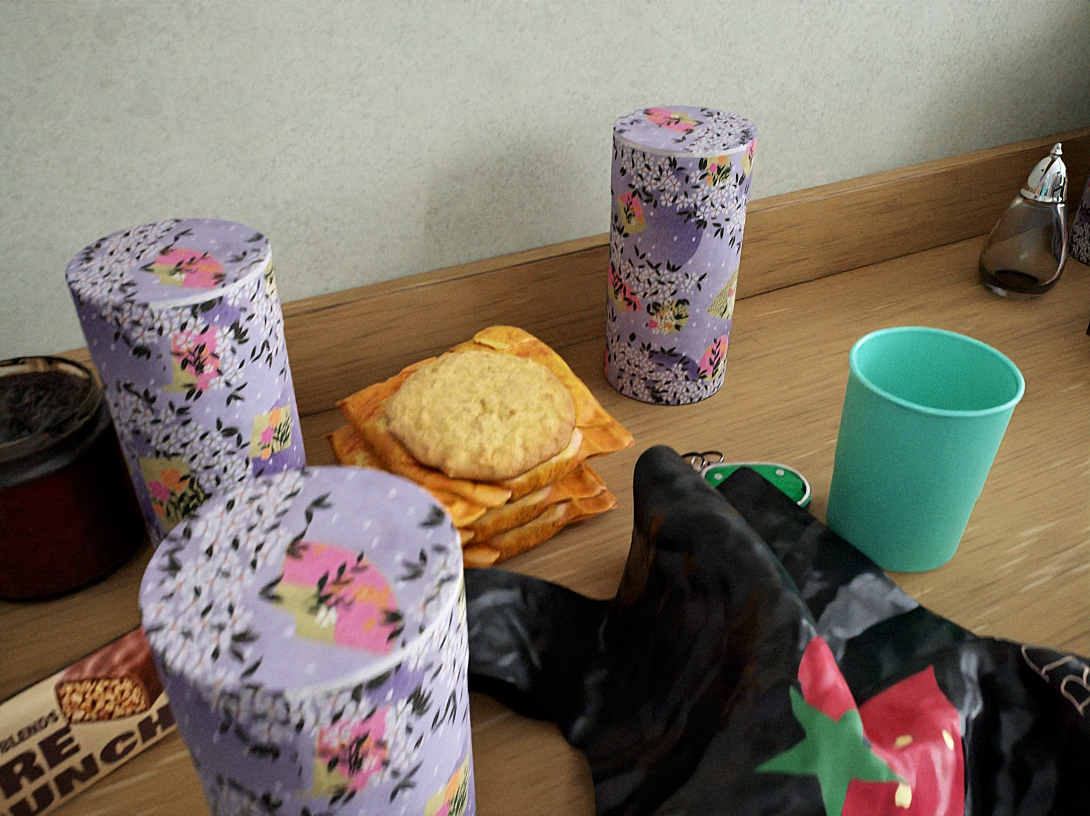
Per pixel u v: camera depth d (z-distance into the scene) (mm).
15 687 403
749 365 617
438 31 507
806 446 544
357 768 226
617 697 387
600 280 619
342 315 544
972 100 726
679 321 544
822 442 547
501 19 520
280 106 489
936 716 313
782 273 695
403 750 232
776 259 685
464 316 583
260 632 219
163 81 457
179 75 459
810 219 680
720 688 332
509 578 394
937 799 291
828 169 693
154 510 417
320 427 559
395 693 220
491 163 562
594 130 583
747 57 609
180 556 239
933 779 293
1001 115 750
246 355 383
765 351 631
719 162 492
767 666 315
